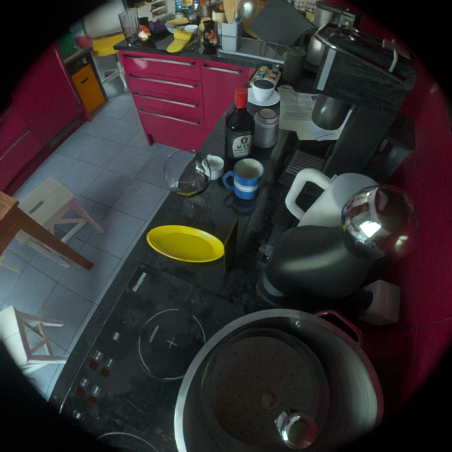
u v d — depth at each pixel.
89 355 0.443
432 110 0.425
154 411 0.396
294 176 0.646
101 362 0.437
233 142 0.665
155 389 0.417
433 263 0.321
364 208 0.209
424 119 0.458
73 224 1.641
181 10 1.421
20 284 1.388
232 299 0.517
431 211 0.365
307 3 3.071
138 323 0.482
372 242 0.204
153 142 2.089
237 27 1.059
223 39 1.130
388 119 0.391
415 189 0.438
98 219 1.667
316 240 0.311
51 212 1.167
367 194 0.214
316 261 0.299
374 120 0.407
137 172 1.910
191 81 1.363
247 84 0.996
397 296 0.379
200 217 0.628
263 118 0.696
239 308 0.504
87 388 0.409
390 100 0.362
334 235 0.282
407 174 0.488
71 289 1.393
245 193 0.633
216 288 0.529
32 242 1.132
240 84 1.269
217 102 1.431
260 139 0.752
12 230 0.862
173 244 0.579
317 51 0.999
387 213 0.194
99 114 2.355
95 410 0.387
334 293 0.312
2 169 1.556
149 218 1.679
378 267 0.494
